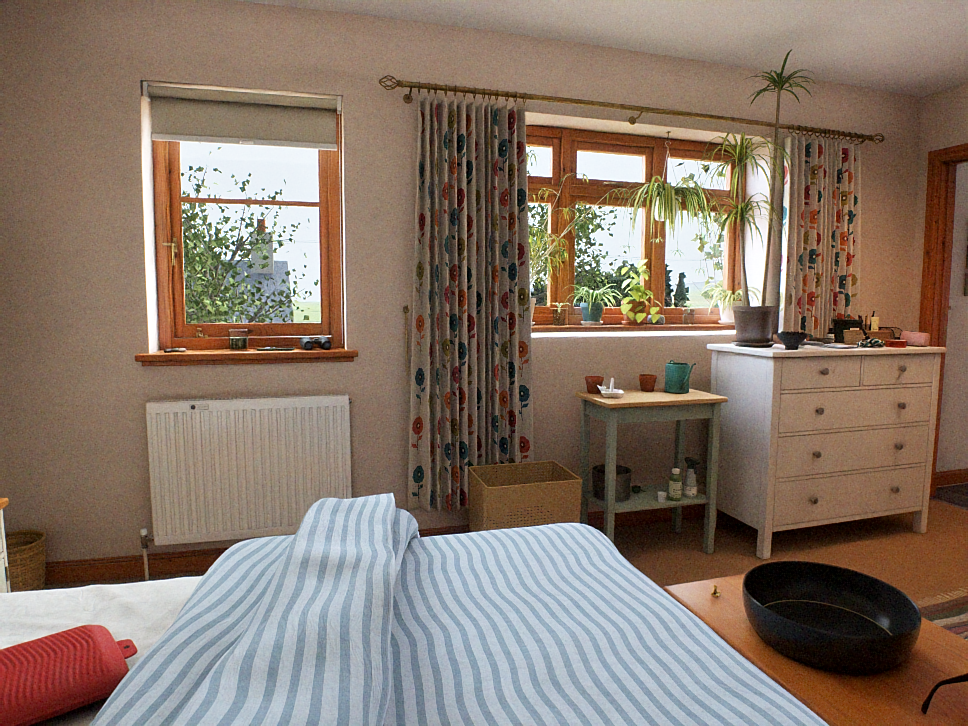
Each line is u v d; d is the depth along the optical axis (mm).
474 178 2634
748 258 3357
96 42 2270
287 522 2555
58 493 2381
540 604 1131
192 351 2537
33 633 1058
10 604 1155
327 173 2736
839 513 2799
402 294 2696
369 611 883
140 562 2475
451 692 869
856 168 3245
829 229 3202
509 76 2737
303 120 2549
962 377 3726
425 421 2665
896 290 3500
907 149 3430
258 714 649
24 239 2266
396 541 1222
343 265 2755
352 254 2619
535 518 2485
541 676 906
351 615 859
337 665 752
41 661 873
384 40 2570
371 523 1234
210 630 930
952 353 3680
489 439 2749
